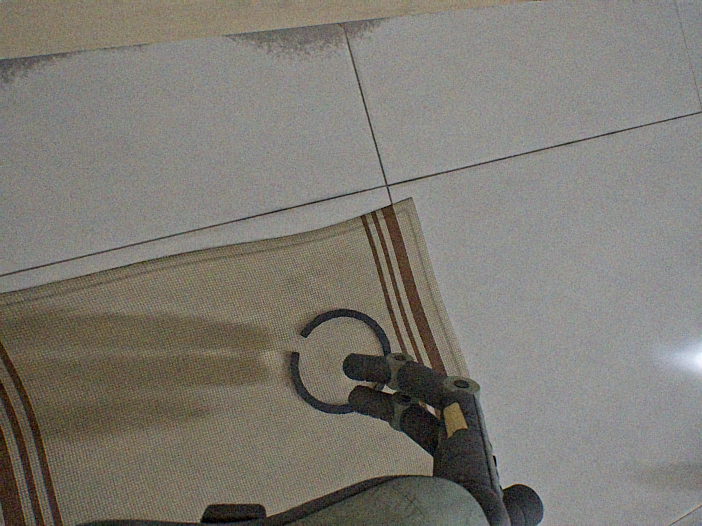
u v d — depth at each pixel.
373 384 0.226
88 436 0.187
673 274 0.290
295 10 0.209
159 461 0.195
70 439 0.185
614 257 0.277
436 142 0.244
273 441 0.210
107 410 0.190
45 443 0.183
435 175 0.243
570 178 0.270
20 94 0.187
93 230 0.193
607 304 0.273
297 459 0.213
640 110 0.289
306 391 0.213
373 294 0.228
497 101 0.257
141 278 0.197
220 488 0.202
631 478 0.272
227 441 0.204
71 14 0.171
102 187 0.195
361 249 0.227
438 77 0.247
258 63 0.218
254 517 0.080
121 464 0.191
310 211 0.221
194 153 0.207
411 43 0.243
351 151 0.229
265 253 0.213
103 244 0.194
